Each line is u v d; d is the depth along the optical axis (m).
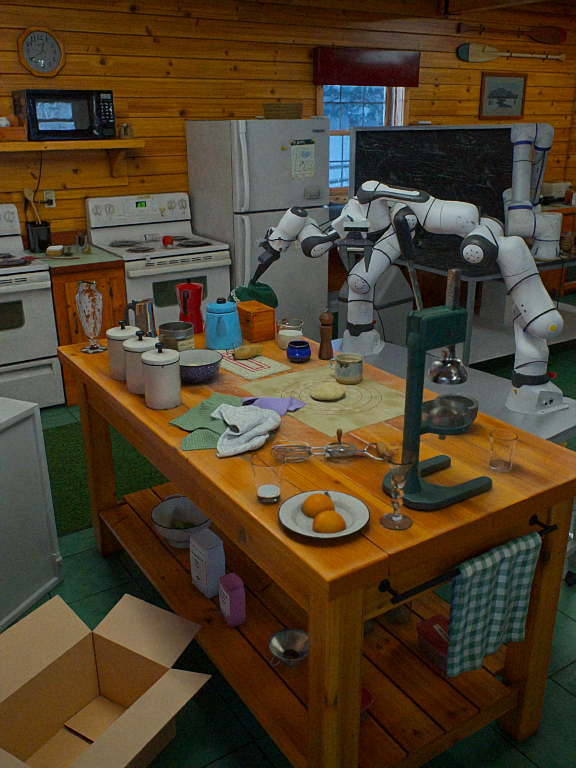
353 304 3.099
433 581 1.562
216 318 2.688
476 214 2.357
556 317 2.347
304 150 4.888
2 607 2.593
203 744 2.112
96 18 4.649
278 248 2.854
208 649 2.180
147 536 2.769
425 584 1.552
